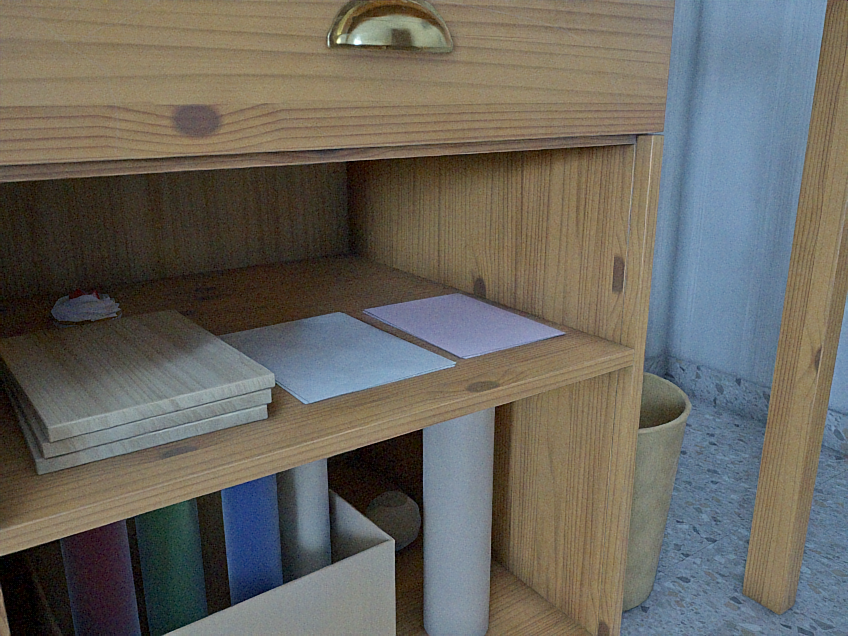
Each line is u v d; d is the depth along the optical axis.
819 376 0.960
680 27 1.628
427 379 0.693
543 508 0.939
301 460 0.570
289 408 0.630
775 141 1.560
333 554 0.855
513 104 0.606
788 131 1.534
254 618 0.661
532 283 0.885
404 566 1.032
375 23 0.496
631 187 0.743
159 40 0.442
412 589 0.984
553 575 0.945
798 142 1.521
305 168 1.157
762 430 1.644
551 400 0.892
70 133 0.426
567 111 0.641
